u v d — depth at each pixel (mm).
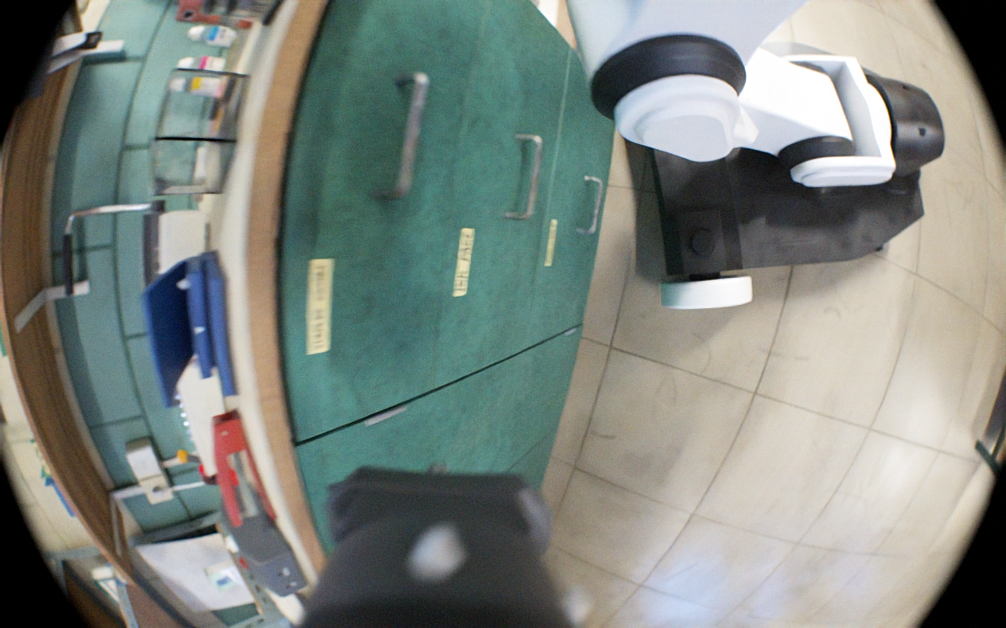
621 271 790
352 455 289
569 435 923
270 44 139
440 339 364
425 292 326
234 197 175
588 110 527
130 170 309
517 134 379
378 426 312
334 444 268
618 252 789
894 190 254
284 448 205
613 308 813
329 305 238
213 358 245
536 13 332
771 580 531
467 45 268
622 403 821
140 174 334
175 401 408
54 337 176
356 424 287
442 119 279
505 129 358
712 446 684
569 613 58
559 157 481
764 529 578
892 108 150
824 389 504
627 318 794
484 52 290
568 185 530
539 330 576
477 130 321
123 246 339
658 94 180
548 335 616
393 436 334
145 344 419
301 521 224
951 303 217
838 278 471
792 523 526
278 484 202
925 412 273
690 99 178
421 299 324
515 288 471
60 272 187
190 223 264
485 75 303
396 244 280
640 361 784
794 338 553
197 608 403
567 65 430
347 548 72
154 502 378
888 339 383
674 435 743
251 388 186
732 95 168
